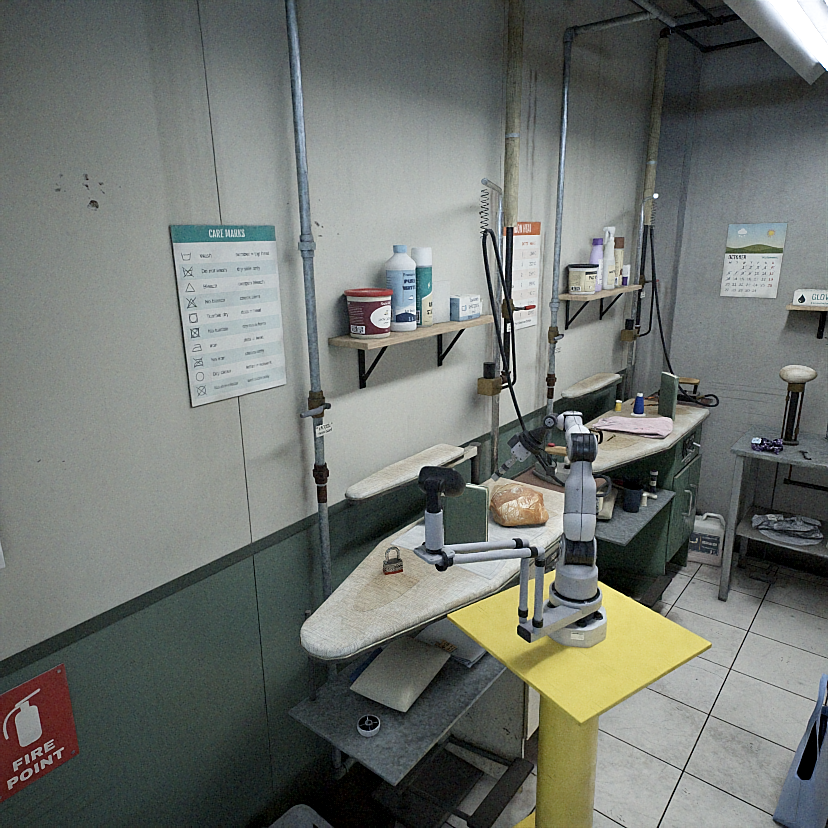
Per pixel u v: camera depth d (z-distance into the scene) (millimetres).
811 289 3124
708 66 3213
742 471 2986
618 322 3466
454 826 2012
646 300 3647
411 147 1916
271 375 1625
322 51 1599
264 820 1880
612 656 1396
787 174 3108
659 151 3434
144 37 1257
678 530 3125
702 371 3545
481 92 2149
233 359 1526
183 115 1341
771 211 3181
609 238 2974
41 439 1221
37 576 1258
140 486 1396
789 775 2004
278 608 1784
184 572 1521
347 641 1423
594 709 1245
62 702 1337
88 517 1317
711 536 3467
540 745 1570
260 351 1585
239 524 1627
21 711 1276
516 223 2269
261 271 1550
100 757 1430
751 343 3364
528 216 2526
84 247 1227
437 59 1946
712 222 3351
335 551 1935
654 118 3180
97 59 1197
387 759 1494
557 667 1363
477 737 2149
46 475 1239
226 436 1552
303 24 1543
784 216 3152
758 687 2596
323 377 1778
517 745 2044
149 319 1351
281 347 1636
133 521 1396
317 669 1957
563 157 2548
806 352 3222
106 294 1273
